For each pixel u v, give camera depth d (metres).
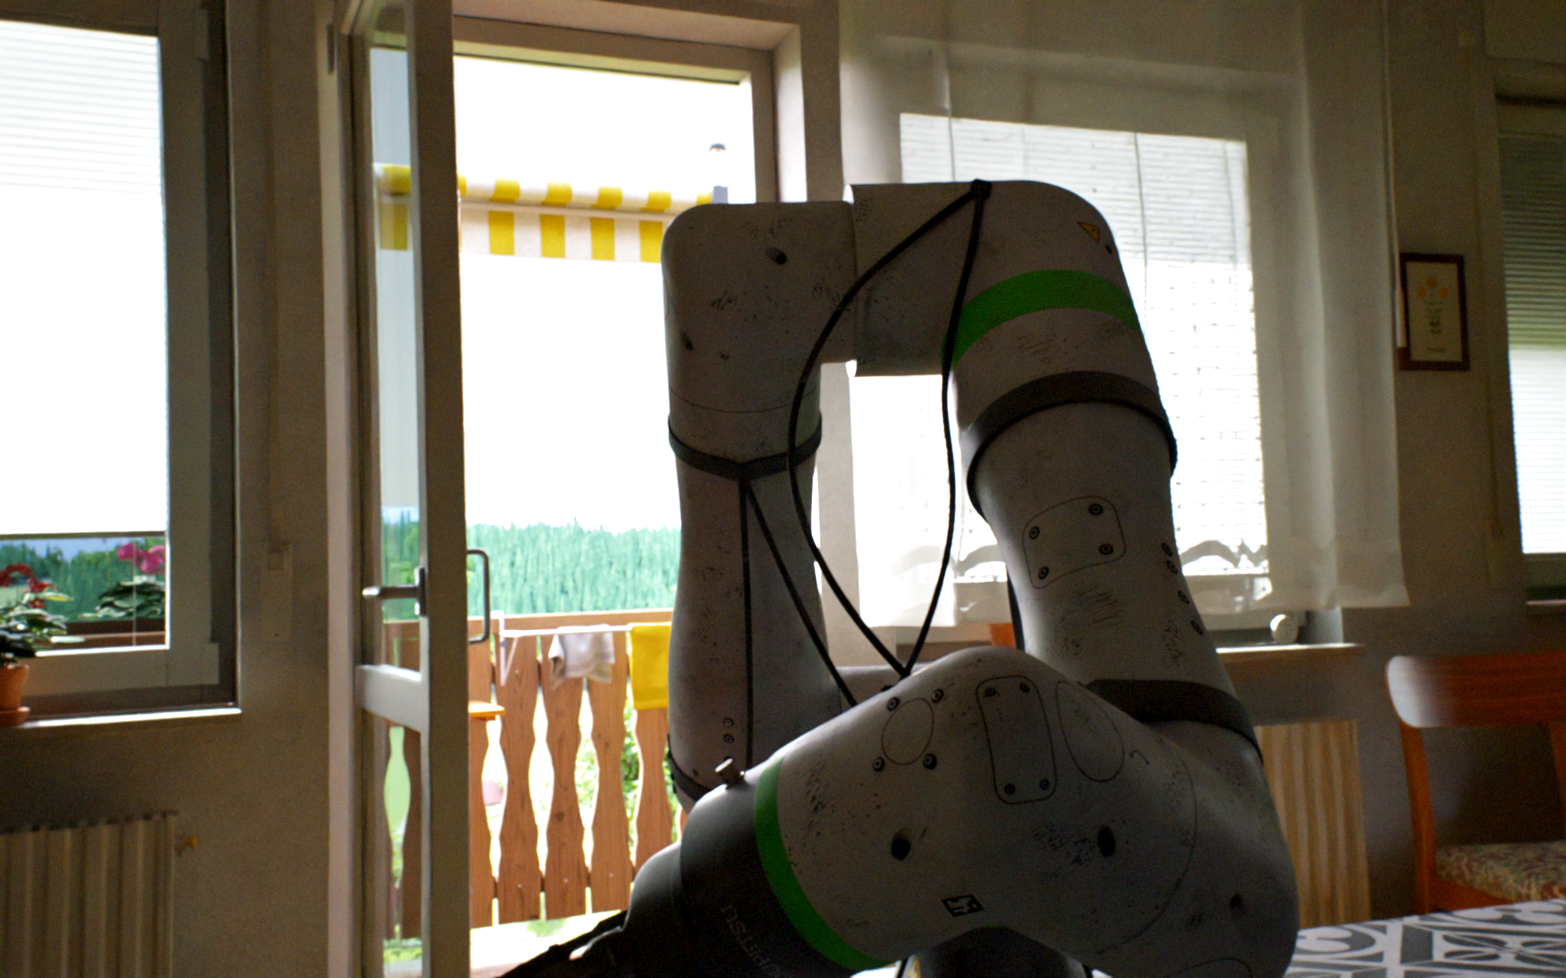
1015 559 0.851
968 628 3.305
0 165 2.703
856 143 2.999
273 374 2.717
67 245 2.731
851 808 0.643
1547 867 3.070
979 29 3.143
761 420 1.015
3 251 2.695
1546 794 3.724
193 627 2.741
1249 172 3.674
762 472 1.033
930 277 0.962
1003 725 0.610
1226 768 0.717
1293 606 3.257
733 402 1.006
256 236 2.740
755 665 1.117
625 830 4.820
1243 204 3.679
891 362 0.994
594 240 4.987
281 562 2.692
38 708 2.696
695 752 1.171
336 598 2.885
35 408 2.692
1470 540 3.706
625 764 36.208
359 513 2.789
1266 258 3.347
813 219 0.982
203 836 2.634
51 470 2.693
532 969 0.729
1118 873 0.638
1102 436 0.855
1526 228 3.990
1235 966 0.690
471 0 2.989
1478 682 3.490
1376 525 3.389
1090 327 0.903
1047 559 0.824
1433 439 3.690
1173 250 3.597
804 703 1.151
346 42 2.849
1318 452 3.613
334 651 2.876
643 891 0.738
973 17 3.149
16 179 2.712
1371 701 3.562
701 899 0.692
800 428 1.036
